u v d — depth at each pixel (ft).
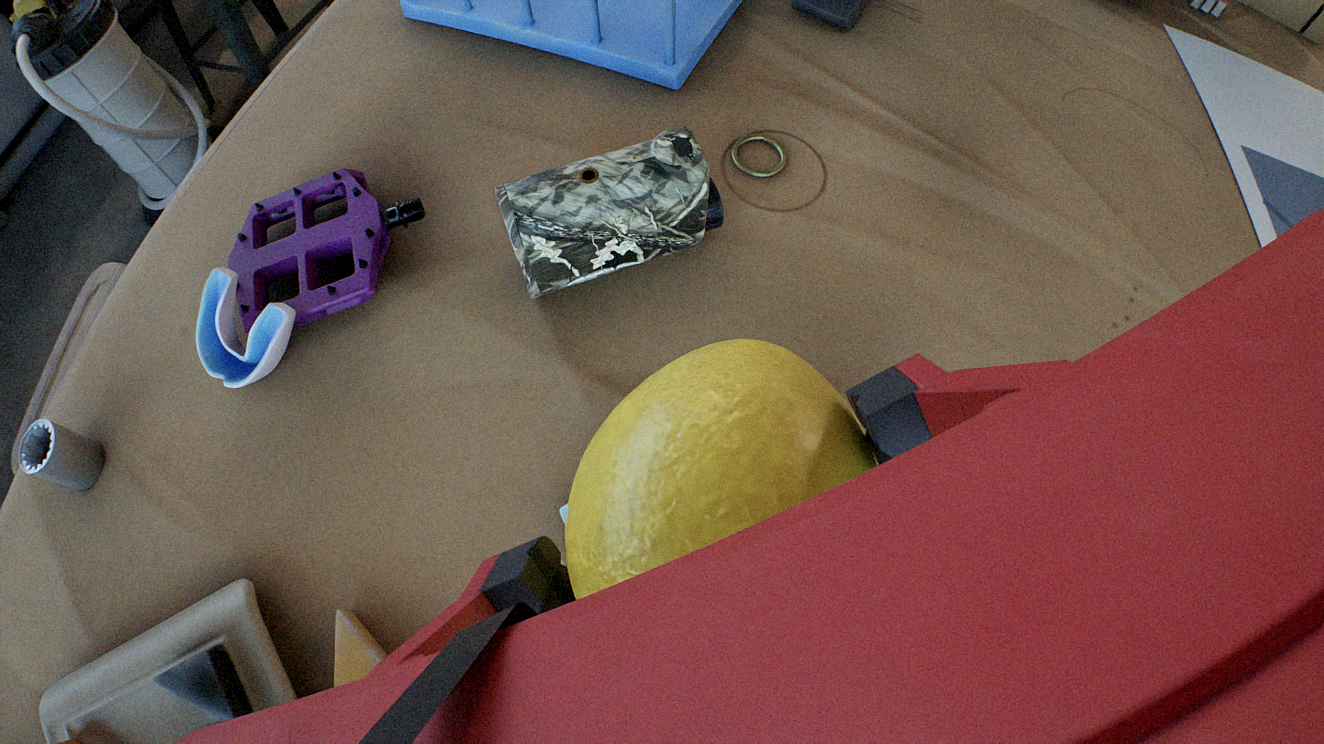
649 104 1.296
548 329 1.086
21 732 0.765
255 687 0.791
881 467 0.189
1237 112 1.376
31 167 5.296
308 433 1.012
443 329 1.087
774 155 1.239
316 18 5.915
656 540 0.290
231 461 0.990
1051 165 1.250
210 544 0.931
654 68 1.269
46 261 4.735
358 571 0.923
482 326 1.089
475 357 1.066
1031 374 0.230
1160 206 1.217
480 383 1.048
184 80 5.646
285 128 1.300
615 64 1.308
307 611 0.895
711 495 0.290
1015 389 0.229
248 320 1.010
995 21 1.458
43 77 3.174
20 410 4.112
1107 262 1.150
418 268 1.138
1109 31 1.482
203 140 4.571
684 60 1.273
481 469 0.990
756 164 1.229
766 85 1.322
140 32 6.153
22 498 0.947
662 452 0.310
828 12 1.360
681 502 0.292
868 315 1.096
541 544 0.374
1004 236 1.168
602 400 1.035
